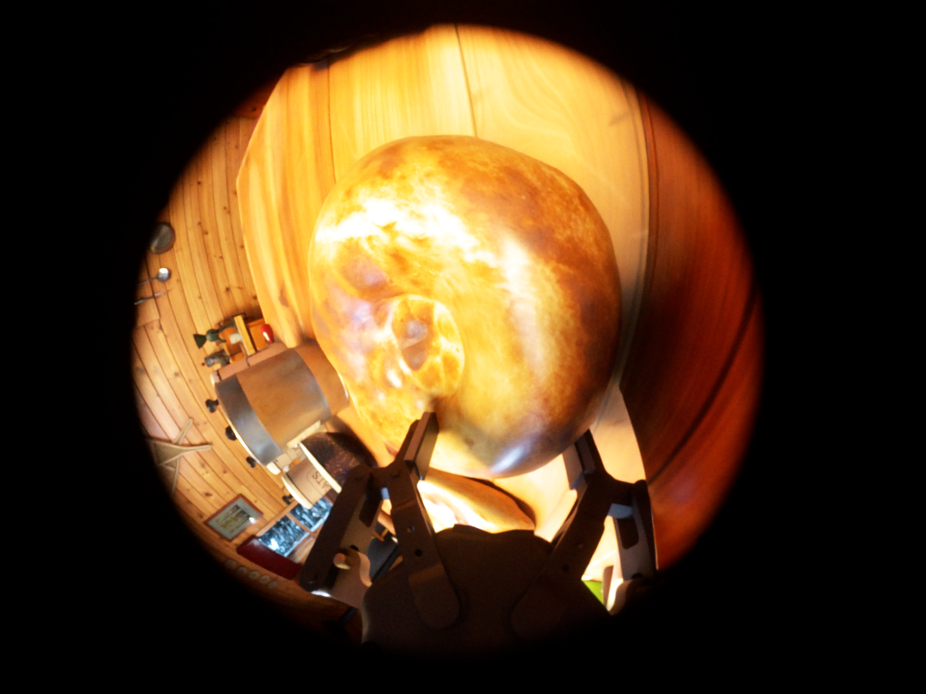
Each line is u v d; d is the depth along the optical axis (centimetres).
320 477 40.1
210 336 85.3
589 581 17.9
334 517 6.2
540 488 14.6
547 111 5.4
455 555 5.0
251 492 129.3
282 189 16.9
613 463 10.3
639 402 6.0
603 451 10.5
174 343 81.9
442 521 24.1
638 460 9.3
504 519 14.8
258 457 15.1
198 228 84.3
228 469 114.0
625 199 5.7
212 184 82.3
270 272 26.9
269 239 23.1
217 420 111.8
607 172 5.6
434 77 6.4
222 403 13.4
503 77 5.3
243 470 126.6
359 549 6.2
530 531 5.4
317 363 22.6
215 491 98.6
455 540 5.5
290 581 136.2
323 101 9.7
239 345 118.7
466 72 5.9
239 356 119.0
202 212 83.2
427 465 10.4
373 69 7.1
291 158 14.2
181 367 87.2
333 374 23.7
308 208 15.6
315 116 10.7
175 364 82.8
